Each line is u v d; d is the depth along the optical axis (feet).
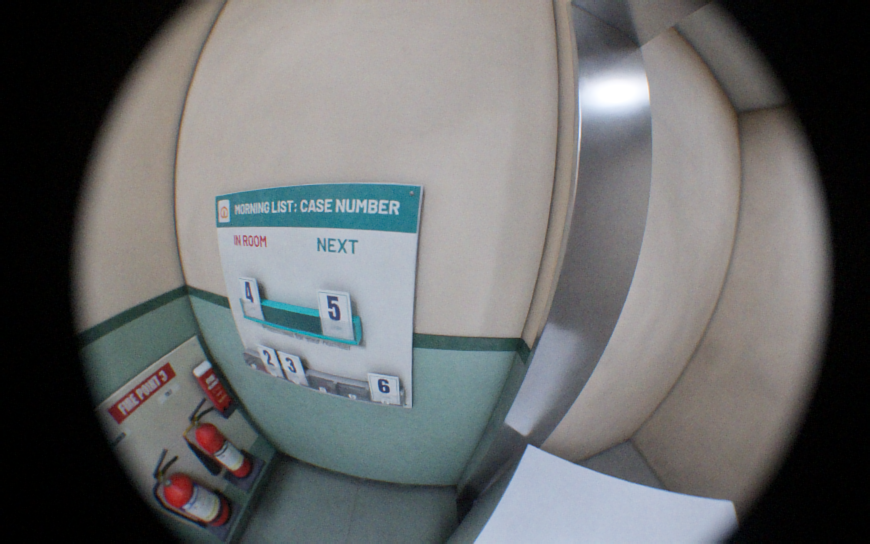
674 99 0.860
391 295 1.256
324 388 1.419
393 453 2.017
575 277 1.060
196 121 0.610
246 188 0.974
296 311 1.153
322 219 1.074
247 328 1.274
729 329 1.519
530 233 1.249
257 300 1.106
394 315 1.300
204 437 0.745
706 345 2.017
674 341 1.965
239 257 1.076
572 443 2.517
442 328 1.420
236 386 1.601
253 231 1.034
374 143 1.014
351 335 1.230
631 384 2.103
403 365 1.438
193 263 1.067
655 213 1.289
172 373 0.719
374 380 1.366
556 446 2.449
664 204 1.263
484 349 1.482
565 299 1.100
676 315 1.767
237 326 1.263
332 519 1.524
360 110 0.929
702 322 2.010
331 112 0.906
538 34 0.754
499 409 1.613
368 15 0.632
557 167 1.113
